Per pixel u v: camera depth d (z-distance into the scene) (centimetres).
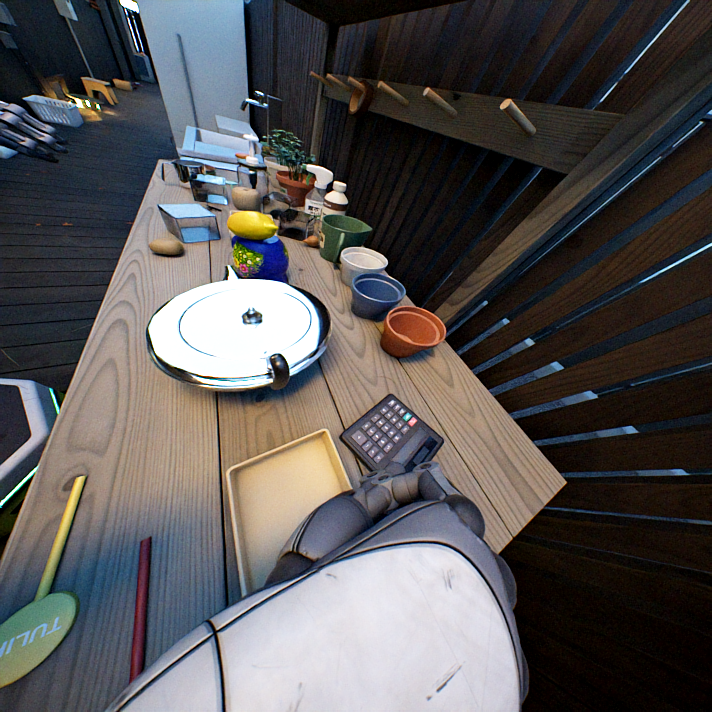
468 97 37.6
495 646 7.0
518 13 36.0
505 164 41.8
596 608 38.2
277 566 8.0
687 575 29.8
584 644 40.6
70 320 103.8
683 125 25.0
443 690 6.0
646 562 33.6
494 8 38.7
